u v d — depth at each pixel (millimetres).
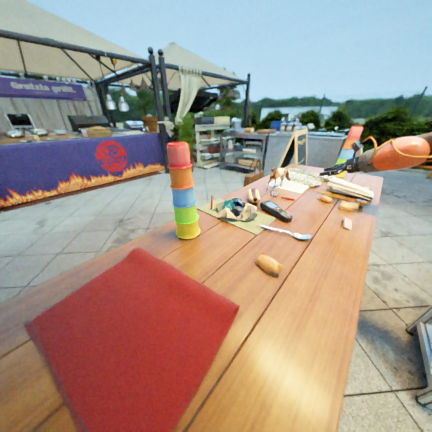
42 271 1543
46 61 3862
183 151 522
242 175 3985
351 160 831
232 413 276
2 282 1443
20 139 2692
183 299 442
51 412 281
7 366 333
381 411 791
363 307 1220
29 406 286
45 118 4503
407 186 3255
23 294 470
